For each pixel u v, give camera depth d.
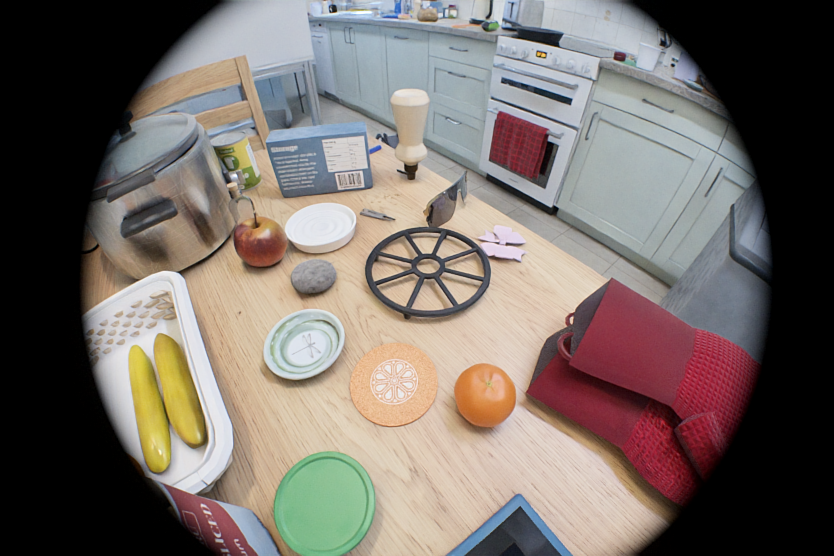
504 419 0.287
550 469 0.281
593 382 0.306
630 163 1.315
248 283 0.442
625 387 0.278
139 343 0.360
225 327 0.387
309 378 0.344
